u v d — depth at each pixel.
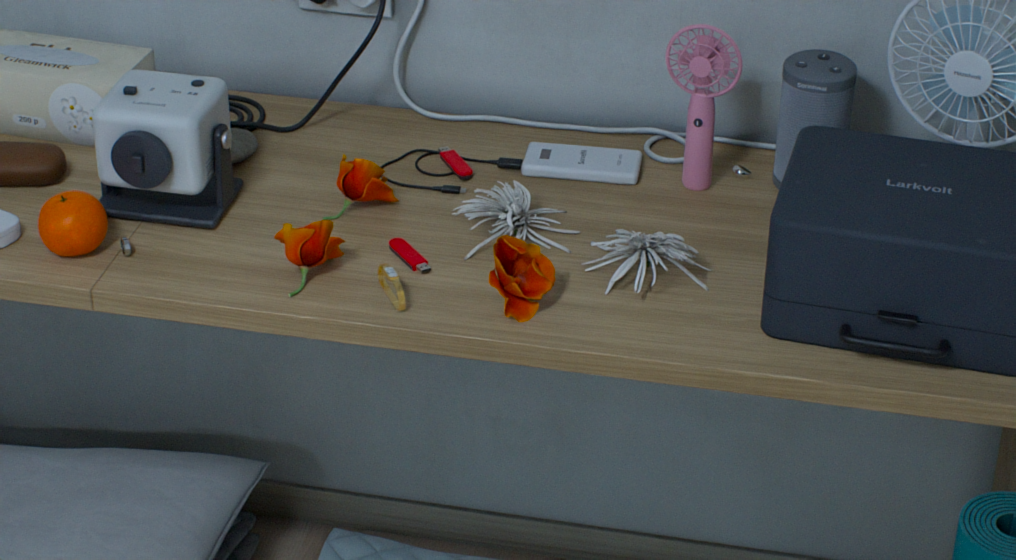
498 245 2.035
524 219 2.156
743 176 2.298
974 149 2.069
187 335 2.727
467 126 2.412
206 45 2.481
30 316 2.768
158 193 2.226
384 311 2.041
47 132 2.357
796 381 1.946
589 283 2.095
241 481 2.610
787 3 2.288
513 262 2.060
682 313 2.045
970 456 2.560
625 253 2.110
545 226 2.200
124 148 2.123
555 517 2.757
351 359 2.689
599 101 2.405
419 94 2.453
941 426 2.545
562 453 2.697
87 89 2.309
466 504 2.779
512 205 2.158
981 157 2.054
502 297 2.068
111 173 2.162
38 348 2.795
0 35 2.417
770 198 2.262
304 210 2.225
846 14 2.280
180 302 2.055
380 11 2.322
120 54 2.374
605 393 2.629
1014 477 2.285
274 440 2.792
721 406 2.601
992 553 1.852
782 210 1.950
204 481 2.578
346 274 2.105
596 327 2.020
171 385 2.779
